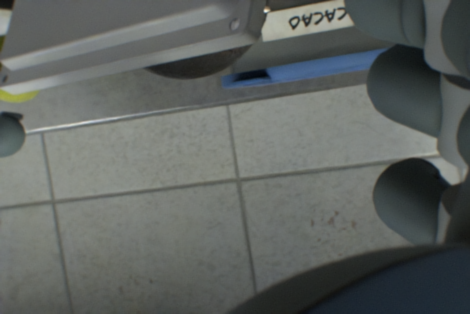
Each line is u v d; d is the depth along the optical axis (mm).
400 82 229
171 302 784
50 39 242
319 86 704
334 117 716
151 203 780
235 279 761
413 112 228
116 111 767
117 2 225
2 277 842
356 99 708
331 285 90
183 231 773
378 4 205
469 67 178
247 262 755
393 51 236
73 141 801
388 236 712
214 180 759
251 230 751
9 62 255
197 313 777
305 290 90
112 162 790
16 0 264
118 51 225
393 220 243
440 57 197
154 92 753
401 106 230
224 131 750
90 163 797
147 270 789
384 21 205
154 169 776
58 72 242
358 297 87
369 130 708
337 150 718
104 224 799
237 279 760
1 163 829
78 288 815
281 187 738
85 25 232
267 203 744
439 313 86
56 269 821
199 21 205
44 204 819
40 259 826
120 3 224
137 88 758
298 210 735
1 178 831
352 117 711
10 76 260
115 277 801
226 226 758
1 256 840
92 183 799
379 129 705
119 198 791
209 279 769
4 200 832
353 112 710
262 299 93
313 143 724
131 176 785
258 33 198
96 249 804
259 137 740
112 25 223
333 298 88
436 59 198
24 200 825
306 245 736
